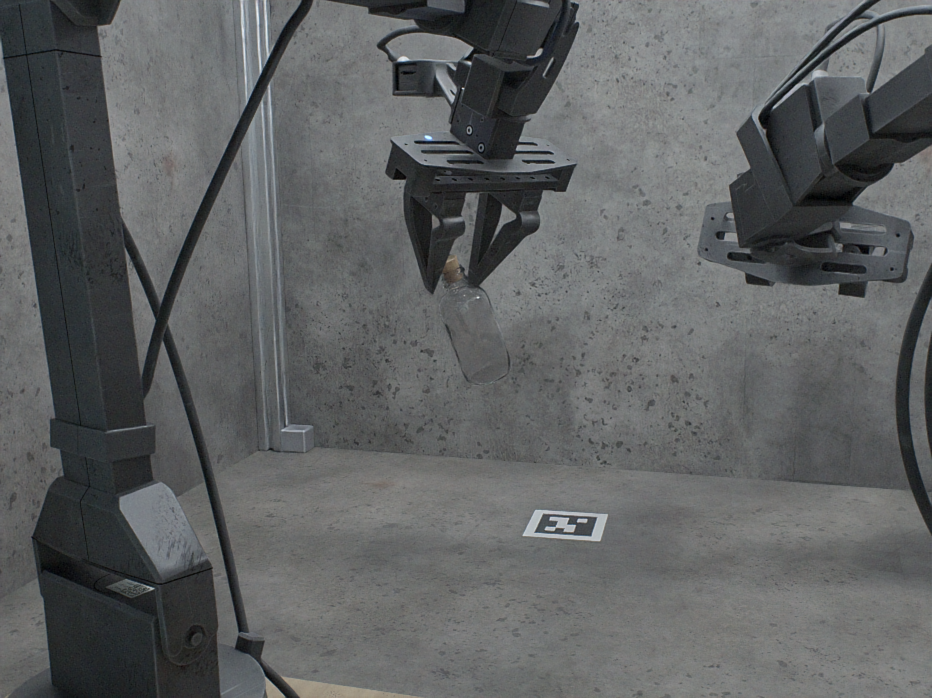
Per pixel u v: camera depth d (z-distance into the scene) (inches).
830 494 40.87
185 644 17.84
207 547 36.60
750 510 39.26
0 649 29.30
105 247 17.13
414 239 30.11
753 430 42.55
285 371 48.16
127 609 17.94
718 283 41.89
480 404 45.92
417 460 46.38
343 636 29.69
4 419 32.54
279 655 28.64
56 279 17.47
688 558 34.82
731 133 40.69
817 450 41.93
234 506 40.79
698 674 27.19
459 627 30.12
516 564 34.59
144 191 39.11
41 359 34.05
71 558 20.17
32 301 33.54
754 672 27.24
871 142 21.37
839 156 22.16
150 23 39.07
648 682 26.83
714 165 41.10
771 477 42.68
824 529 37.19
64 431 18.18
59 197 16.90
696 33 40.40
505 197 30.77
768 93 40.02
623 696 26.17
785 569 33.77
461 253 44.90
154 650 17.57
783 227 25.45
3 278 32.26
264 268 46.57
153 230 39.76
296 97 45.86
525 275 44.23
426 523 38.54
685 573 33.61
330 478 44.06
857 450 41.46
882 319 40.28
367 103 44.92
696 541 36.30
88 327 17.17
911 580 32.74
